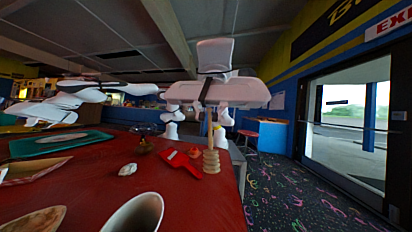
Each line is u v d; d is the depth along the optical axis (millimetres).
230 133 2869
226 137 2394
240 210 214
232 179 311
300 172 1112
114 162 357
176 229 173
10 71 4625
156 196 169
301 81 1453
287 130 1580
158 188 257
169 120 754
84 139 550
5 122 707
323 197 783
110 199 218
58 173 285
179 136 914
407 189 587
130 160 377
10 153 350
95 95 437
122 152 436
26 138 487
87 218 180
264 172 1064
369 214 667
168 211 202
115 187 251
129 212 153
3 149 392
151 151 465
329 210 676
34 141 480
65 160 315
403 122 624
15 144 417
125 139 601
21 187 233
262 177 978
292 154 1437
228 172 345
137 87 512
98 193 231
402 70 649
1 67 4428
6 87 4579
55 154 383
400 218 598
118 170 316
